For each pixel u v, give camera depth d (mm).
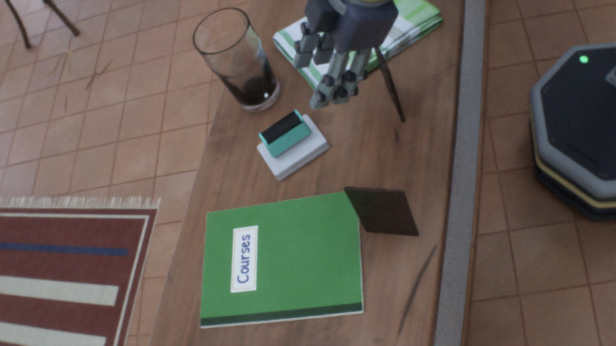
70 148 2482
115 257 2136
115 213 2233
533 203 1775
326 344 746
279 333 771
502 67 2039
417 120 862
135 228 2171
